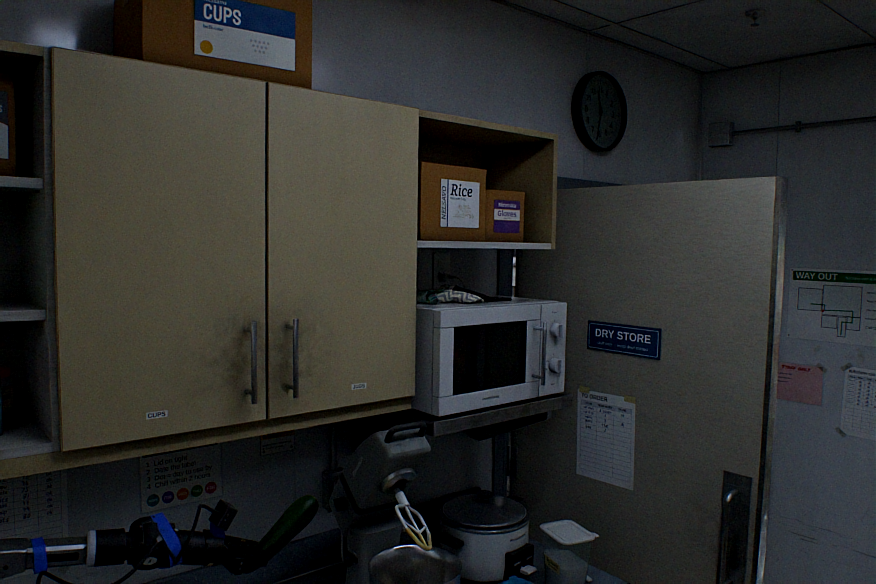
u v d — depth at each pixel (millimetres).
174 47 1292
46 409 1209
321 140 1462
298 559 1859
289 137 1413
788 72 2797
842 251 2666
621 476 2038
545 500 2279
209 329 1331
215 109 1306
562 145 2487
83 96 1153
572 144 2524
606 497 2084
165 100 1244
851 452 2663
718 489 1798
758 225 1691
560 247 2190
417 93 2042
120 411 1231
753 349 1713
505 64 2271
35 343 1272
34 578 1453
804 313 2787
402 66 1999
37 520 1448
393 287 1615
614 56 2654
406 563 1632
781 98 2825
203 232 1309
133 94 1206
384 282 1597
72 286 1165
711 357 1802
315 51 1811
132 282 1230
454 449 2244
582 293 2128
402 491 1636
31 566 1022
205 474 1693
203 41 1322
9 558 1001
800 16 2283
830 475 2728
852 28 2366
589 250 2101
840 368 2687
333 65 1850
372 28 1922
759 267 1693
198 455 1679
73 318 1169
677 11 2283
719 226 1771
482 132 1872
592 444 2118
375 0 1921
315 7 1801
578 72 2518
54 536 1473
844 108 2635
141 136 1221
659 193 1905
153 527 1130
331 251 1498
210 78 1295
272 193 1397
